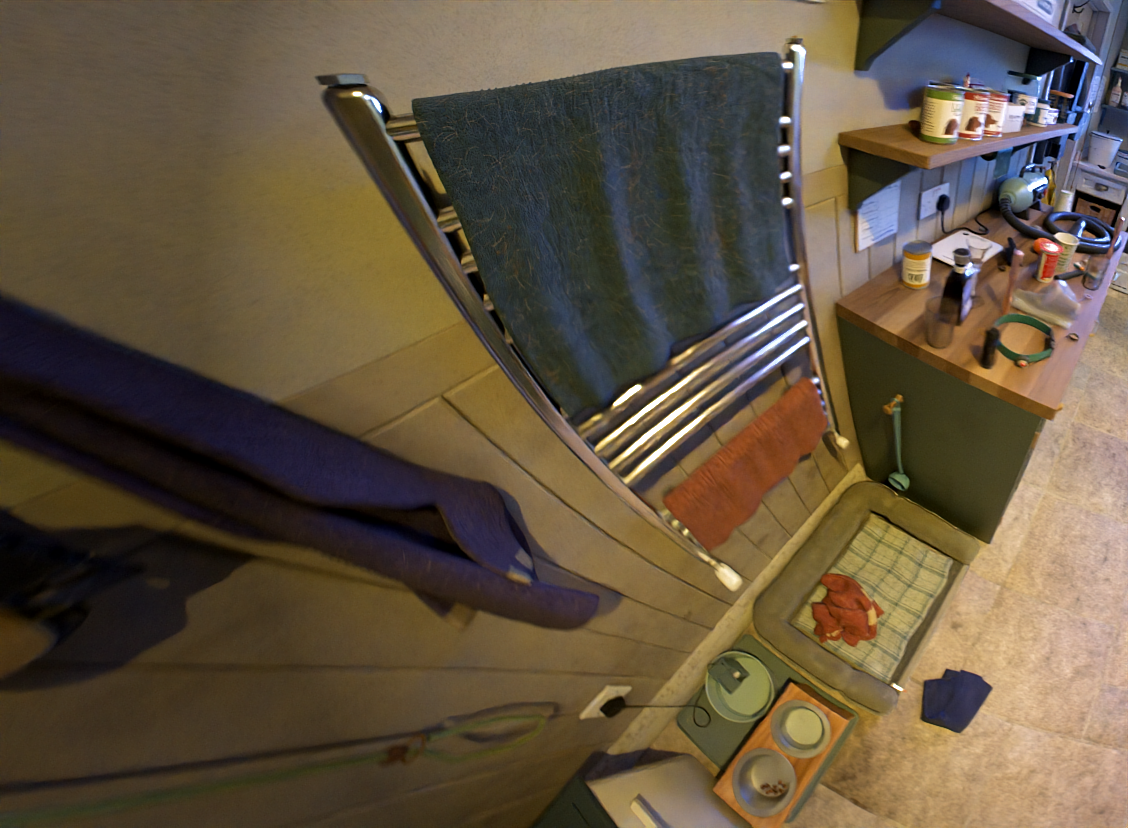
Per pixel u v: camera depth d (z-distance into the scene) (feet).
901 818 0.939
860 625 2.298
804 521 2.981
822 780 1.041
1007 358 2.592
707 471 1.421
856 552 3.078
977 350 2.591
